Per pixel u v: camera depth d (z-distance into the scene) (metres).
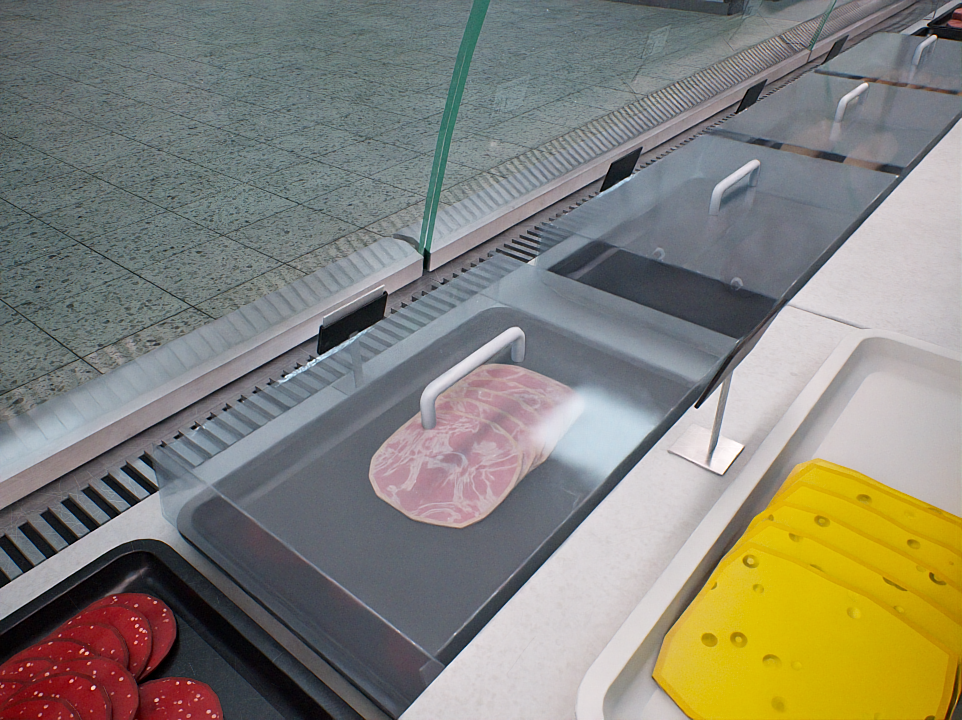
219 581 0.507
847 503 0.388
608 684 0.307
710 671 0.323
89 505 0.568
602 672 0.311
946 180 0.798
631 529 0.403
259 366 0.725
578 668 0.337
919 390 0.494
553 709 0.321
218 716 0.421
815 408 0.457
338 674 0.450
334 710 0.408
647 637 0.327
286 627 0.455
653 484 0.431
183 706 0.425
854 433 0.459
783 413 0.482
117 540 0.538
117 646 0.448
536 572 0.381
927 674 0.311
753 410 0.485
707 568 0.365
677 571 0.353
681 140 1.243
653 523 0.407
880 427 0.464
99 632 0.457
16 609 0.491
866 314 0.579
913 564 0.356
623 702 0.314
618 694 0.313
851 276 0.629
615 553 0.390
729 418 0.479
